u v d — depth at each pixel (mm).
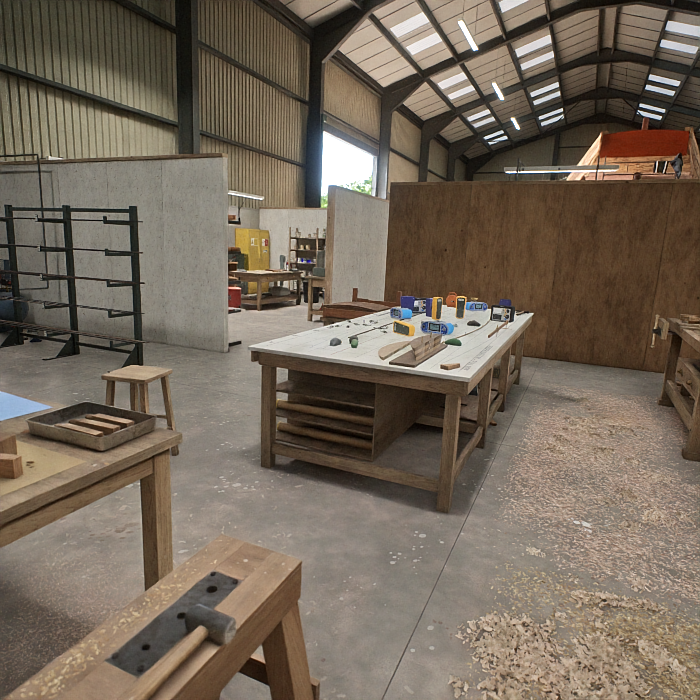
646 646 1900
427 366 2801
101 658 991
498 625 1981
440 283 7605
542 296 7046
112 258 7181
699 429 3694
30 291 8028
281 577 1256
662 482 3351
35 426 1641
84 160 7077
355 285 10184
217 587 1209
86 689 922
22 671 1691
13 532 1273
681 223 6249
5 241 8077
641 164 16711
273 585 1225
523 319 5025
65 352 6099
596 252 6683
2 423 1747
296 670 1313
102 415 1769
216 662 1026
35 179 7561
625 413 4815
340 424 3159
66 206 5856
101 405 1832
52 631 1867
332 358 2902
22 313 7303
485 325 4491
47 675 948
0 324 6370
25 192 7698
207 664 999
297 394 3195
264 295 11698
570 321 6951
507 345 3908
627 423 4524
